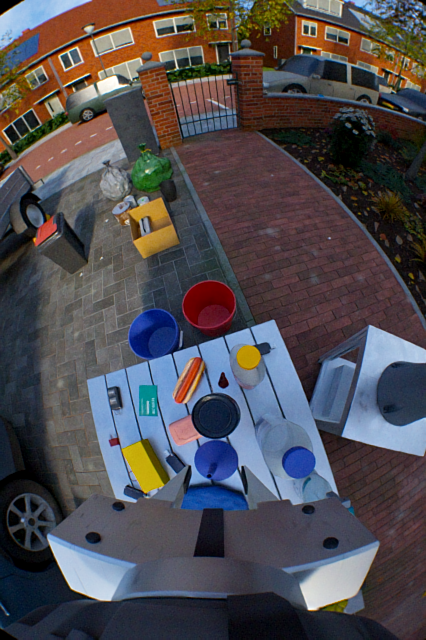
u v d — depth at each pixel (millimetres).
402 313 1258
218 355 562
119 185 1816
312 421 475
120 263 1645
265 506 86
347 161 1847
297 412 489
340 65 2132
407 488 806
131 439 497
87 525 51
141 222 1603
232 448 464
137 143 2094
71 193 2331
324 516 62
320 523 58
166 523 64
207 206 1792
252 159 2084
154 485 410
